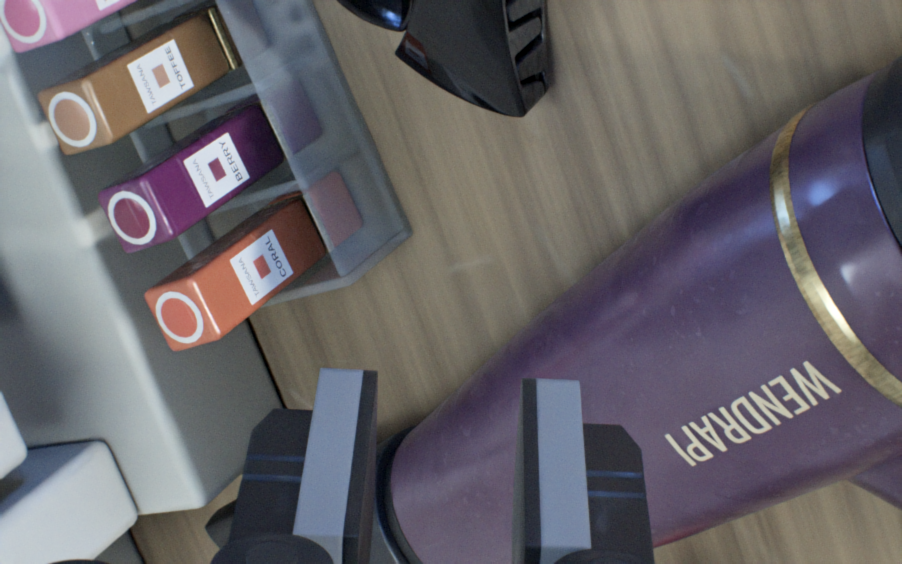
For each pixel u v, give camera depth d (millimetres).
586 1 501
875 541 529
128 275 559
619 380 458
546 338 484
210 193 510
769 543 545
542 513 206
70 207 546
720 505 467
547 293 545
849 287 412
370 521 233
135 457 575
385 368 584
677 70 497
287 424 227
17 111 539
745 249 430
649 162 512
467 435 503
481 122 532
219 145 517
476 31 482
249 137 527
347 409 223
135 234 500
